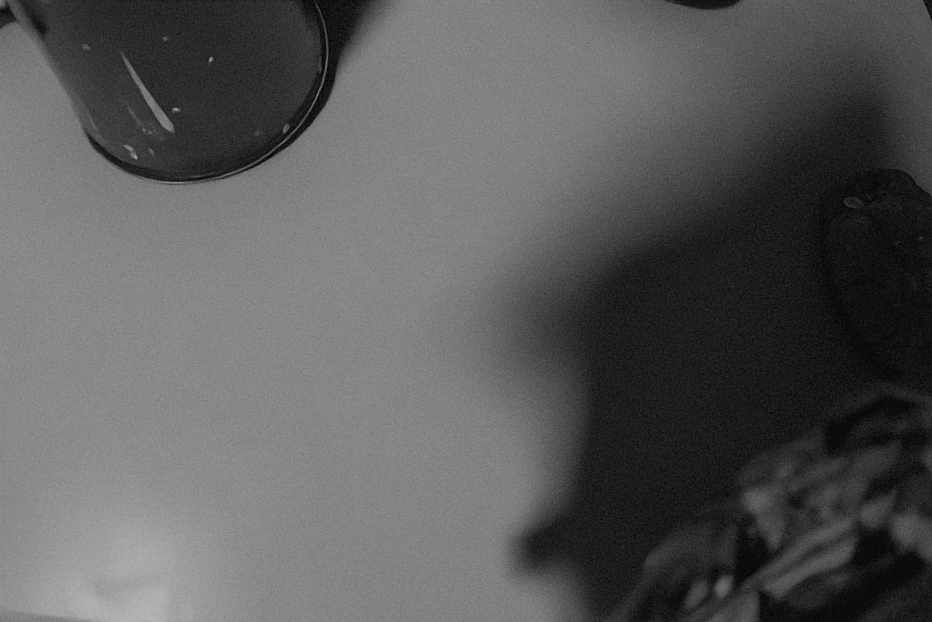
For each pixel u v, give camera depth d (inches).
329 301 7.45
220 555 6.34
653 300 8.48
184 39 5.00
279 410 6.96
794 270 9.27
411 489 7.05
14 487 5.95
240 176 7.62
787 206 9.61
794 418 8.52
